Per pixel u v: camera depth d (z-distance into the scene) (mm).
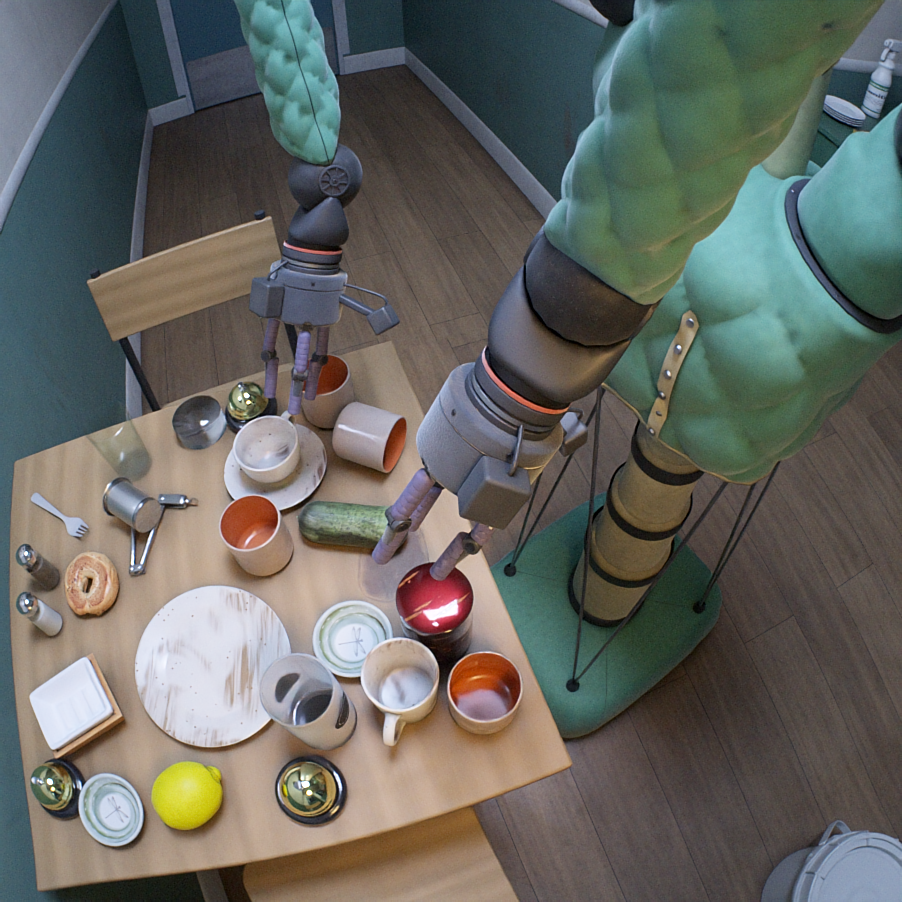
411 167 2730
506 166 2656
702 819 1191
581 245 277
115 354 1794
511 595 1366
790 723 1304
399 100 3199
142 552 820
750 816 1177
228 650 733
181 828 567
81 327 1511
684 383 572
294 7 478
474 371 388
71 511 860
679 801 1226
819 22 130
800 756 1247
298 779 598
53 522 848
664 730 1334
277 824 614
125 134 2455
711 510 1674
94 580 761
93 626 753
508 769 653
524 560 1414
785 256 455
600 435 1833
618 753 1311
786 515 1652
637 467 926
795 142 498
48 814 590
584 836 1199
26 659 717
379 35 3355
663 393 605
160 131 3217
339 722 611
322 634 739
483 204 2532
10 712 684
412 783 646
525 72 2157
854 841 886
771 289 466
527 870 1159
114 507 802
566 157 2121
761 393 506
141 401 1961
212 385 1988
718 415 567
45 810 581
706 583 1360
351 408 856
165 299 1158
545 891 1125
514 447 371
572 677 1214
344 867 811
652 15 170
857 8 123
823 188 421
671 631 1299
